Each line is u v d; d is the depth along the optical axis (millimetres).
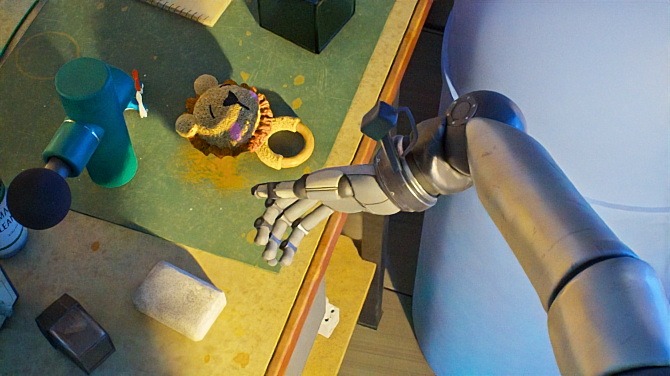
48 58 1085
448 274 1535
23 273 939
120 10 1124
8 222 915
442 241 1503
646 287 594
